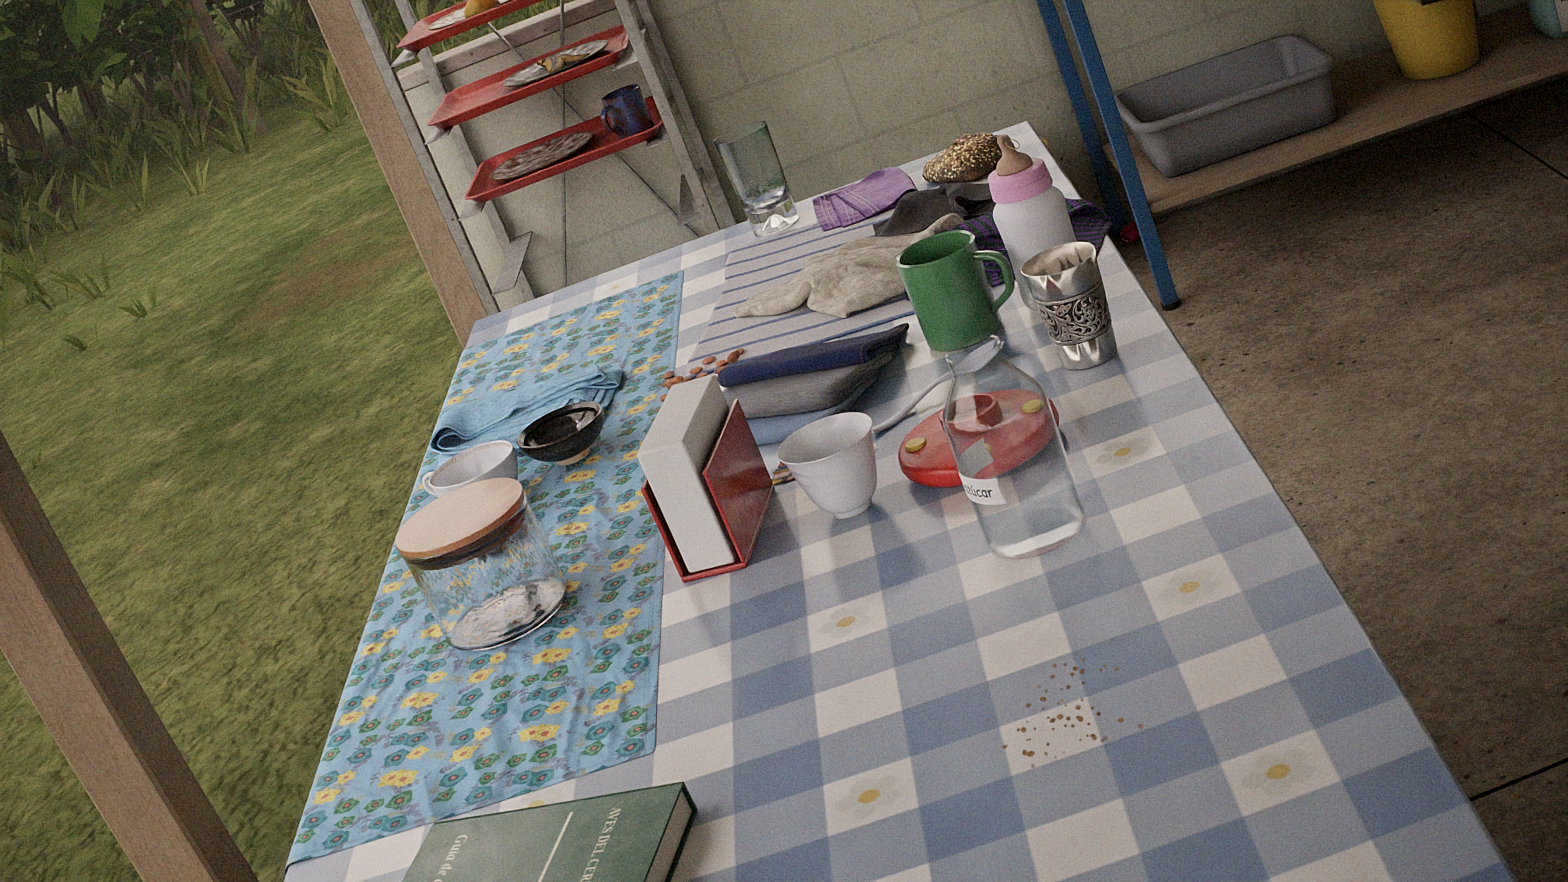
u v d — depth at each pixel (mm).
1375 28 4006
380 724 1534
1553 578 2385
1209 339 3480
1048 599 1340
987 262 1978
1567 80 4039
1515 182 3622
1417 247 3512
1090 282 1644
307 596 4014
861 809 1186
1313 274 3576
